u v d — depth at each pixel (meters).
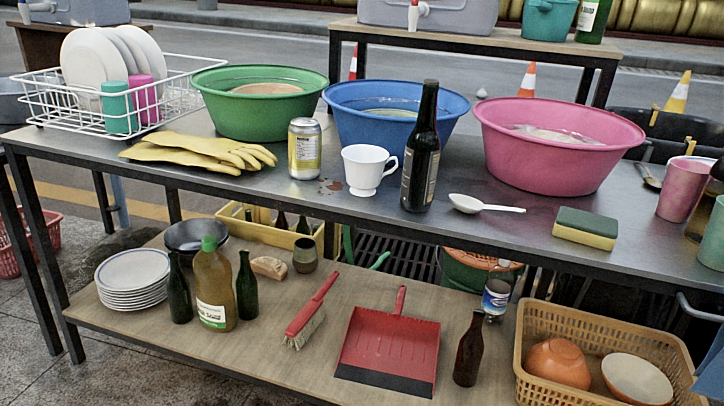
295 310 1.309
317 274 1.467
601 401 0.941
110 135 1.068
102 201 1.903
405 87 1.171
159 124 1.085
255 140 1.068
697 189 0.795
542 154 0.845
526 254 0.745
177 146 0.947
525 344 1.234
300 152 0.870
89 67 1.054
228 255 1.533
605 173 0.885
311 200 0.832
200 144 0.931
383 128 0.920
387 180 0.929
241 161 0.875
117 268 1.311
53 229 1.856
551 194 0.897
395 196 0.866
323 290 1.287
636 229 0.804
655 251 0.741
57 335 1.358
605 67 1.055
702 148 1.086
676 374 1.076
